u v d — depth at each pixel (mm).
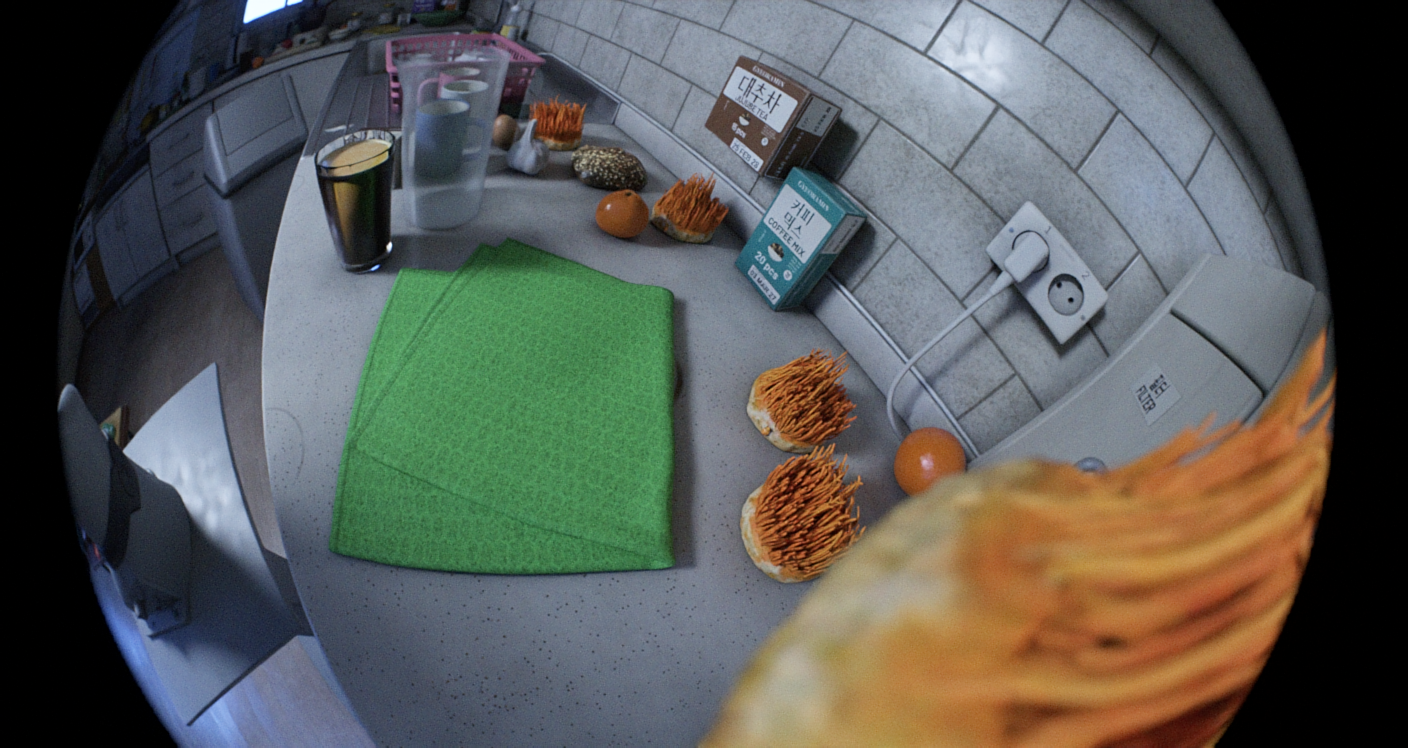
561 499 230
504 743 133
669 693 190
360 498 176
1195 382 84
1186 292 124
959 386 386
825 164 421
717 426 331
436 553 182
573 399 280
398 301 264
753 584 258
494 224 371
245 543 159
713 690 199
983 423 372
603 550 227
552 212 419
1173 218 139
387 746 95
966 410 385
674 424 316
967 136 288
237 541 153
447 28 993
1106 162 182
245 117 357
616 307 345
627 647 201
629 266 410
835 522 233
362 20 840
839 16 317
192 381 176
